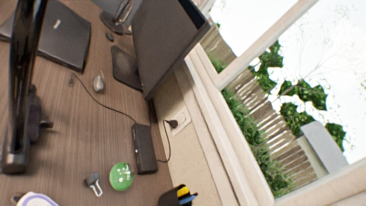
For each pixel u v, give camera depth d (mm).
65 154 308
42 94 326
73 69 432
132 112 565
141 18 664
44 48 364
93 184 325
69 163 306
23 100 154
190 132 530
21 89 141
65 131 332
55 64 393
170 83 663
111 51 650
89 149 359
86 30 553
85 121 388
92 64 518
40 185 244
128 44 833
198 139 499
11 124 168
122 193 370
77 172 310
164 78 459
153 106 709
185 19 426
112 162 393
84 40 515
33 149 262
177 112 596
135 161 458
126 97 582
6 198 198
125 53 730
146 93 499
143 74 540
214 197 420
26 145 232
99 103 455
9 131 177
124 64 671
